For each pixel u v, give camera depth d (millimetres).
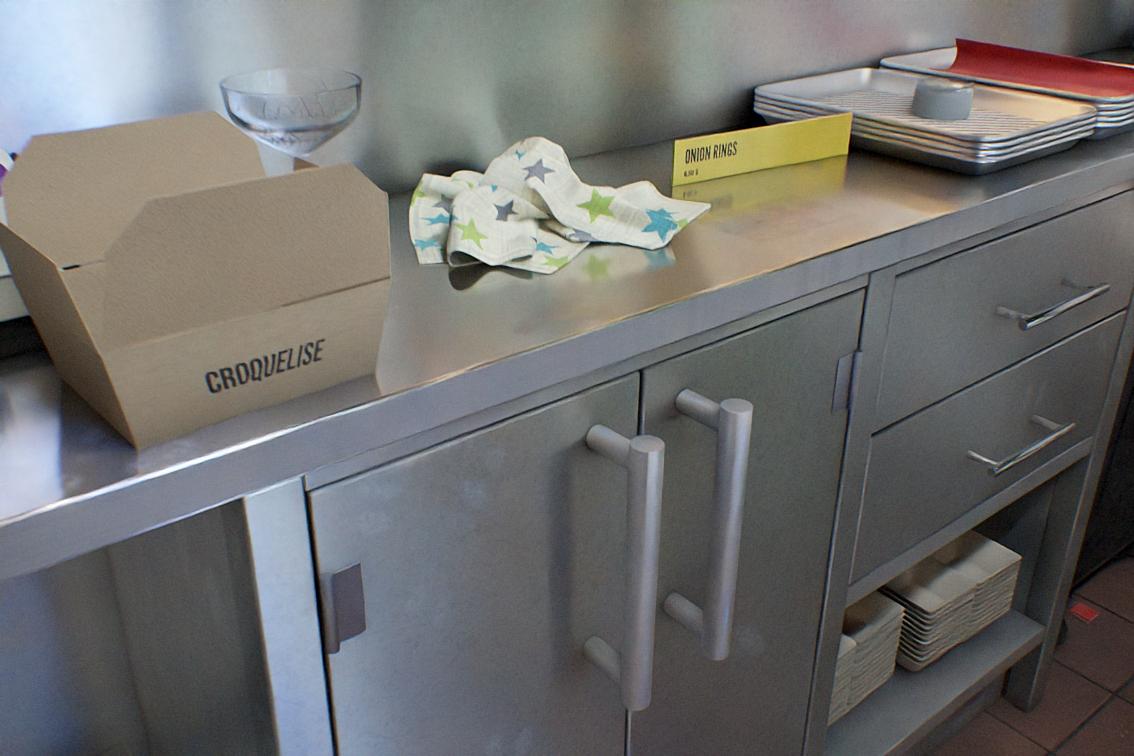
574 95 1144
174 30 858
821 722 1218
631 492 764
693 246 912
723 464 820
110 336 548
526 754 881
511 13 1057
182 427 605
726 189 1069
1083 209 1204
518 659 832
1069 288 1251
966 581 1499
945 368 1122
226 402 617
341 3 940
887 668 1439
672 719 1011
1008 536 1628
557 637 854
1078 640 1847
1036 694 1685
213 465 593
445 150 1062
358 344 664
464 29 1029
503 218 921
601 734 942
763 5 1284
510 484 759
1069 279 1225
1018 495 1373
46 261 545
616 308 785
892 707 1456
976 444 1235
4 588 922
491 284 826
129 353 560
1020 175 1128
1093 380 1396
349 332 654
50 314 603
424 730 790
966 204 1031
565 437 779
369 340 668
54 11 799
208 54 881
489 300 796
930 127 1125
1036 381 1282
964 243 1057
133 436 586
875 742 1398
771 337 902
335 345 652
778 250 905
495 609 795
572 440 785
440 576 745
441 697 789
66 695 996
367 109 992
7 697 959
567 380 752
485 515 753
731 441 809
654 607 810
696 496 911
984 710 1696
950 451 1197
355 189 605
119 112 852
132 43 841
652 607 807
